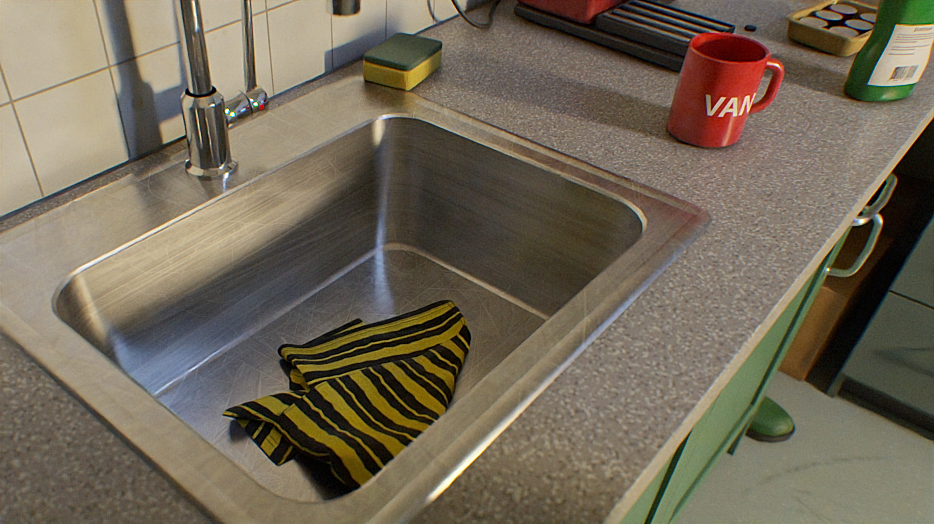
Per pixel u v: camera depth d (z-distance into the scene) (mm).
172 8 753
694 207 732
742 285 651
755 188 765
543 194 805
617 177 771
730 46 816
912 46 862
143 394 551
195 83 712
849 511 1547
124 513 480
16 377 566
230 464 505
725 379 602
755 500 1566
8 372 570
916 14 834
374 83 929
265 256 825
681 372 574
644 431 532
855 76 900
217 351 827
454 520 477
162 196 743
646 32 970
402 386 768
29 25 657
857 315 1993
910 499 1570
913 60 872
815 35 1008
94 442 521
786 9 1130
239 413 739
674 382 566
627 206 743
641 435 529
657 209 732
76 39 694
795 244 695
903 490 1586
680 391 560
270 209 801
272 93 904
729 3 1147
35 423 533
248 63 752
